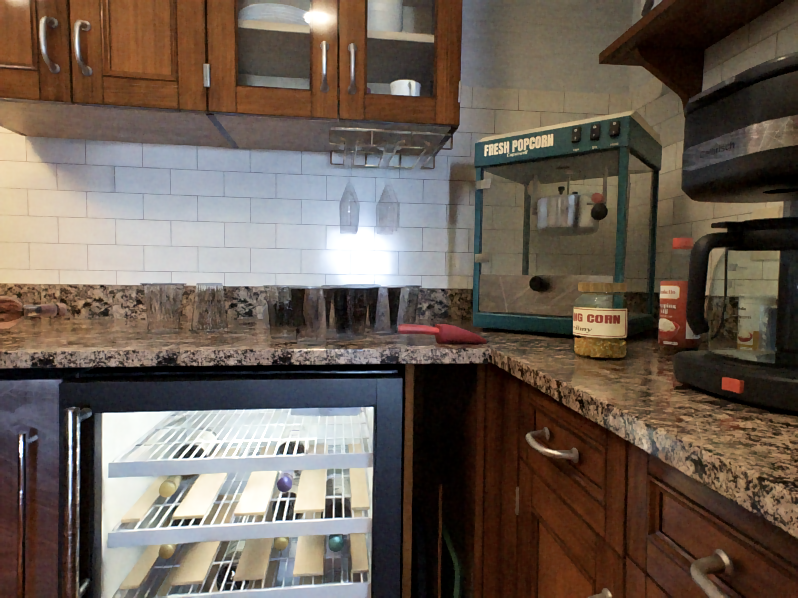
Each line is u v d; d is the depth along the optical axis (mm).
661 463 529
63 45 1137
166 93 1167
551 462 793
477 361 978
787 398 530
